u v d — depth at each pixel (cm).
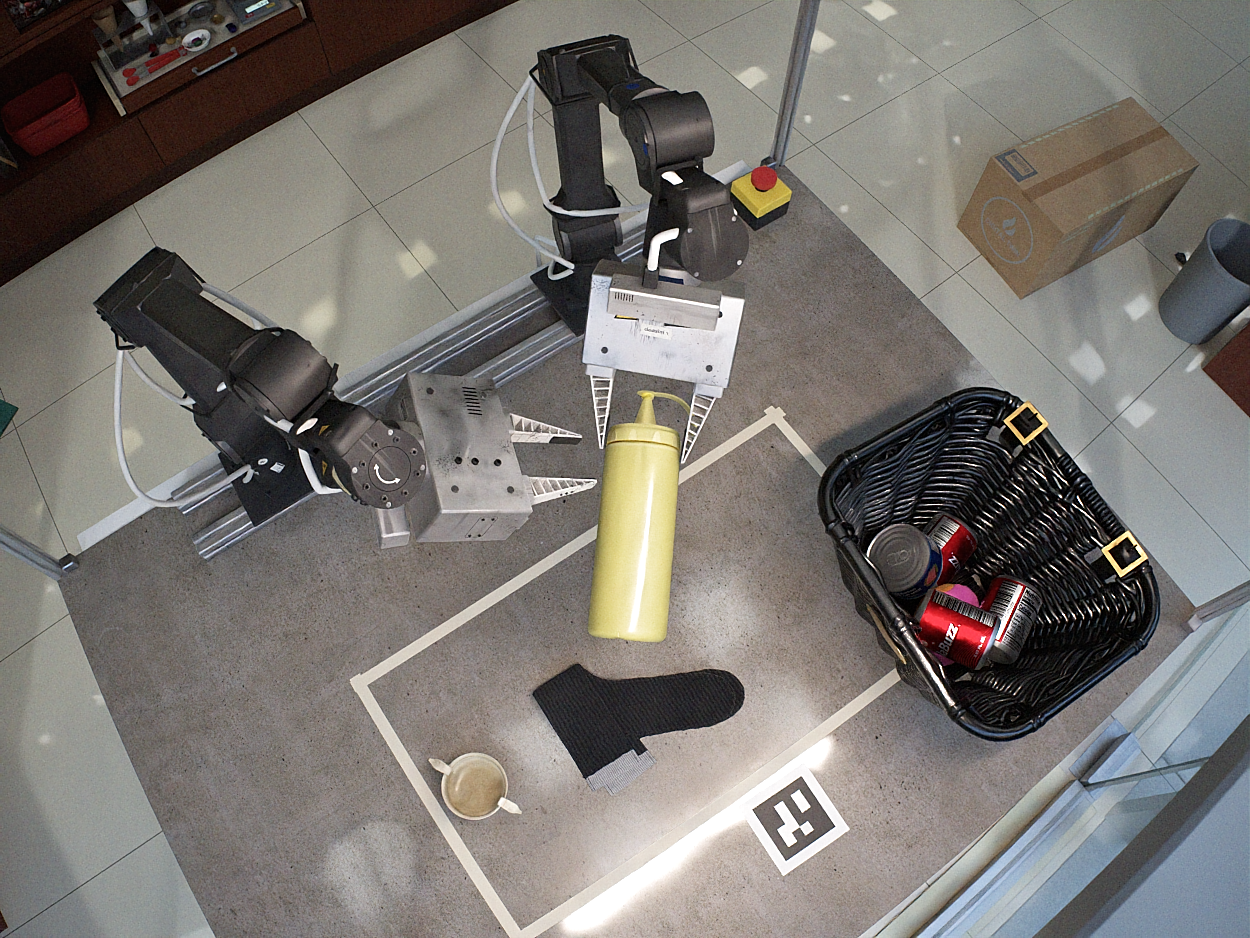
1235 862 12.6
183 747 104.6
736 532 116.9
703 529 117.1
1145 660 108.6
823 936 95.5
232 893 97.2
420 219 254.1
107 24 223.8
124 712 106.3
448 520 69.0
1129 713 192.6
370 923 96.2
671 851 100.0
